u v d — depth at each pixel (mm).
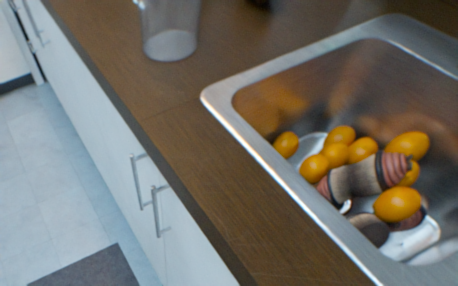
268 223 264
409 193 332
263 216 268
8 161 1637
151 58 400
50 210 1449
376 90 410
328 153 436
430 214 414
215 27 422
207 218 276
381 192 362
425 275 228
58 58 893
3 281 1288
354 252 241
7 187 1546
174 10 455
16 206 1480
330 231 252
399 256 396
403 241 406
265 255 250
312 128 501
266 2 442
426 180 401
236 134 315
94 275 1252
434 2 403
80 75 676
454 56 345
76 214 1424
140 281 1231
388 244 406
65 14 480
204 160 306
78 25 460
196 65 384
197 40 411
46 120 1774
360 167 363
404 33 374
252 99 380
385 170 340
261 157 297
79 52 467
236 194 282
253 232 261
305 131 501
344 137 448
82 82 694
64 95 1263
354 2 421
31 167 1599
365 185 362
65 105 1457
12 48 1698
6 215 1459
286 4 435
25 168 1600
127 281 1226
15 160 1636
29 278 1283
